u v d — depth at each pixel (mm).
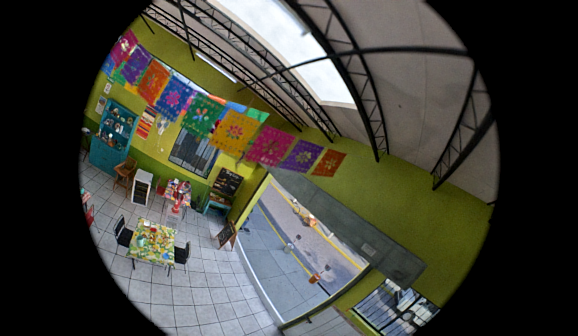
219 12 762
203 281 1657
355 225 1520
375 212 1718
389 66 674
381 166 1955
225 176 4084
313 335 990
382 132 1596
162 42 1414
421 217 1157
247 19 944
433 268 673
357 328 770
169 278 1164
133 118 1753
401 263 863
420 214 1186
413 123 973
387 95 975
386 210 1605
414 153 1331
